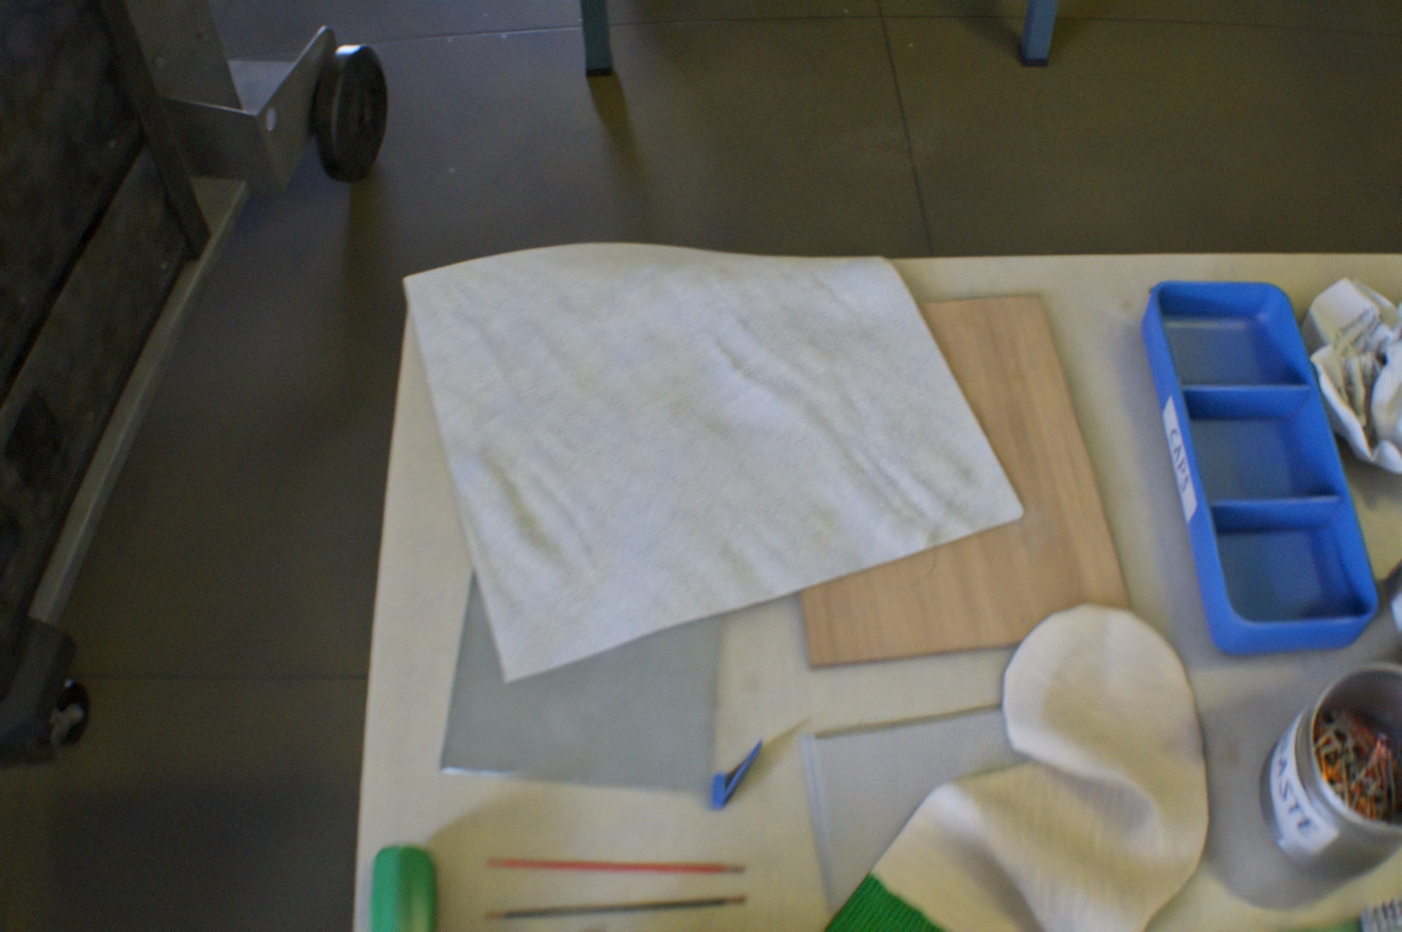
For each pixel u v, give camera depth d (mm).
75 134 1245
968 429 615
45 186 1207
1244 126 1864
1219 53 1963
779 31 1981
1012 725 532
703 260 690
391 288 1697
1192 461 578
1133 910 470
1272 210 1764
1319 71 1945
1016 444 612
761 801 524
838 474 603
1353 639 542
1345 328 650
